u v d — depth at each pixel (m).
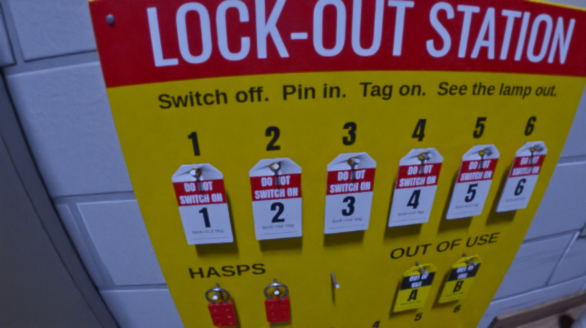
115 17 0.339
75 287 0.508
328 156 0.473
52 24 0.347
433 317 0.747
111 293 0.598
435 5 0.380
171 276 0.558
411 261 0.619
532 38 0.416
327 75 0.412
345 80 0.419
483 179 0.508
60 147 0.432
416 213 0.523
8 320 0.334
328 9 0.370
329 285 0.621
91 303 0.553
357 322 0.705
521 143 0.510
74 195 0.476
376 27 0.388
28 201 0.411
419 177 0.487
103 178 0.468
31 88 0.382
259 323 0.659
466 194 0.519
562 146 0.528
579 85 0.466
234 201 0.492
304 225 0.533
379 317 0.707
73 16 0.348
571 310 0.909
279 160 0.442
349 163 0.459
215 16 0.358
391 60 0.412
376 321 0.714
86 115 0.415
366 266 0.607
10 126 0.379
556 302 0.856
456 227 0.589
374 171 0.470
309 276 0.600
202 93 0.402
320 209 0.521
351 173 0.467
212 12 0.355
